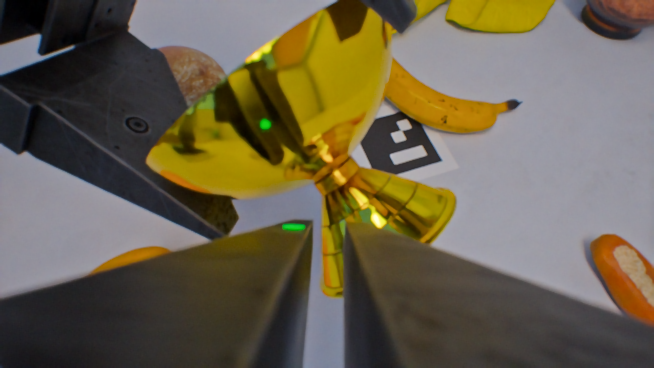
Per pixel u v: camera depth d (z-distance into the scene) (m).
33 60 0.444
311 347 0.298
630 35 0.475
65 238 0.338
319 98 0.095
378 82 0.109
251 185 0.108
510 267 0.333
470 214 0.357
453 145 0.395
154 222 0.347
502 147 0.395
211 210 0.142
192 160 0.099
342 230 0.121
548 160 0.389
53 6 0.132
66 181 0.366
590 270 0.333
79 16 0.147
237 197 0.117
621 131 0.409
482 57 0.460
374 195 0.121
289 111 0.093
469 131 0.388
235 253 0.052
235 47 0.461
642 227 0.354
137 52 0.172
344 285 0.092
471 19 0.479
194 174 0.103
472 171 0.380
